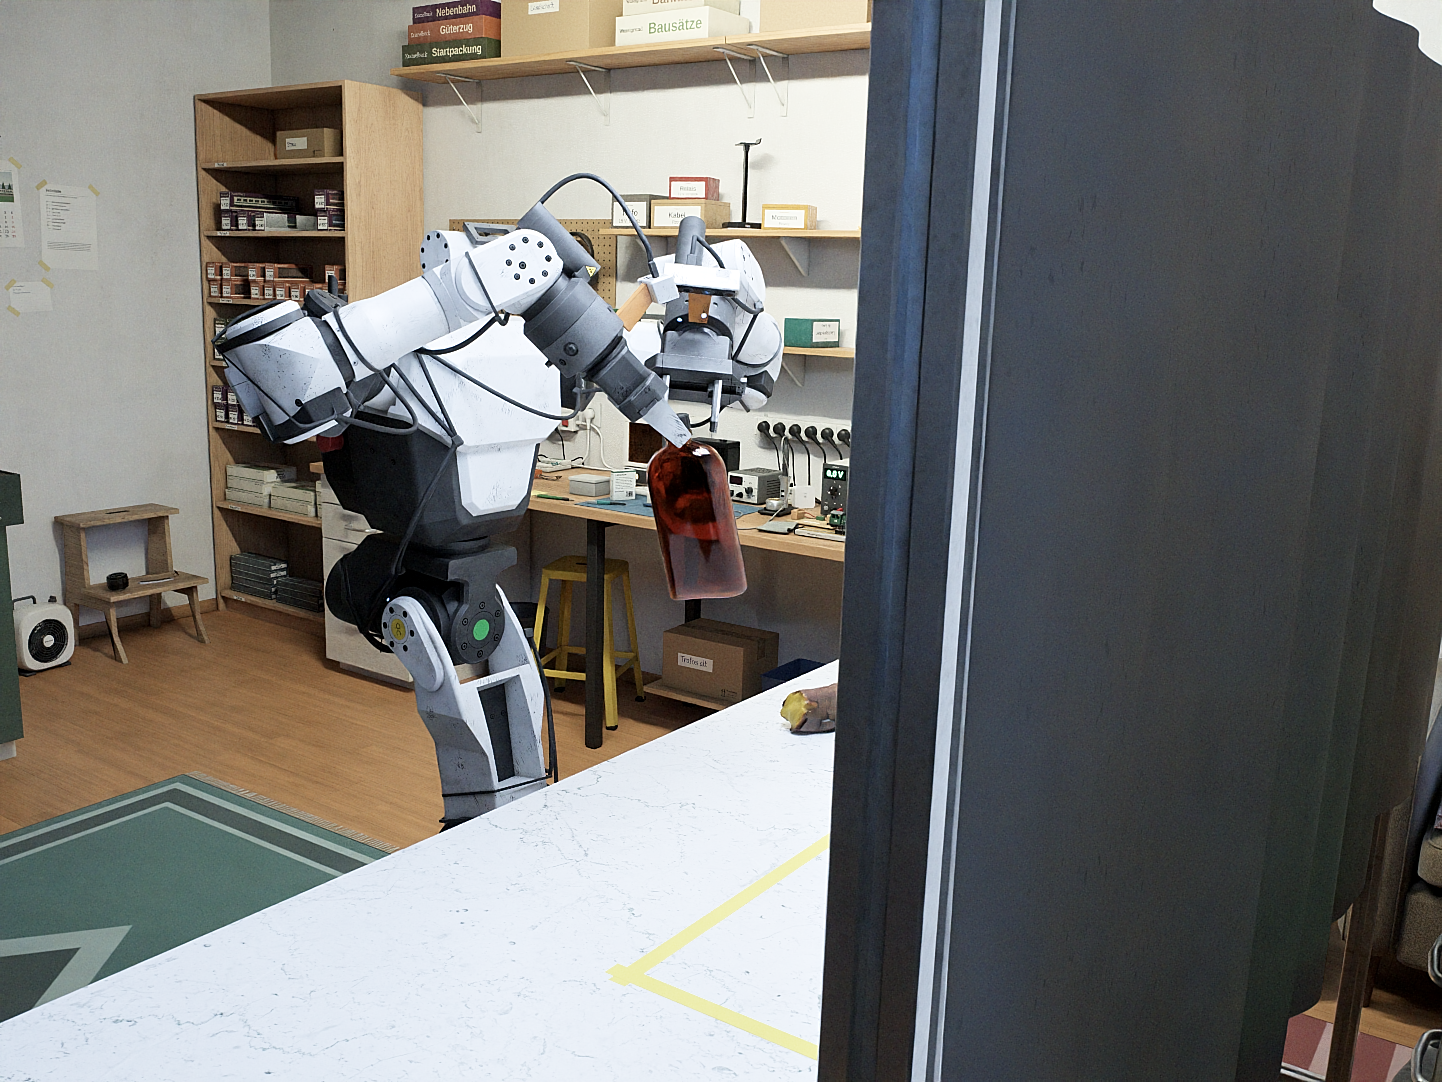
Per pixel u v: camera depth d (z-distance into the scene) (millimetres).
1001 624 434
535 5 4102
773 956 1193
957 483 425
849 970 474
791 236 3763
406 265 4795
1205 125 528
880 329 428
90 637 4913
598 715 3928
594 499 3908
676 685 4077
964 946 452
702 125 4086
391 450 1675
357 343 1266
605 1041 1051
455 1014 1082
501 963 1165
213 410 5189
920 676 438
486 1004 1098
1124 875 620
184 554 5216
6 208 4435
